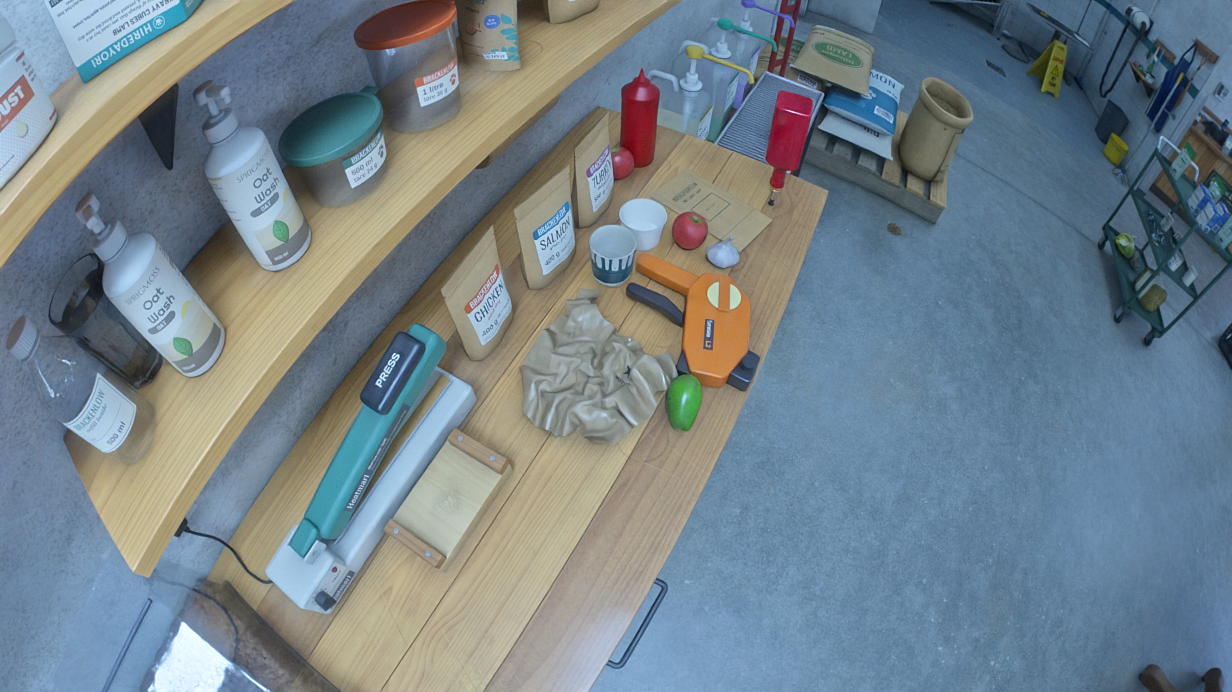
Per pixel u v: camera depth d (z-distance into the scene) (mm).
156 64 205
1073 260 2260
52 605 345
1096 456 1606
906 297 2062
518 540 740
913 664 1276
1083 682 1073
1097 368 1857
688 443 823
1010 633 1271
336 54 562
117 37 207
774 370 1874
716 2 1738
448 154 569
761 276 1001
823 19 3661
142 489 347
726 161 1186
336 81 588
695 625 1412
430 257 981
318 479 777
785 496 1624
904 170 2544
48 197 170
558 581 708
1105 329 1991
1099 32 3422
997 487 1587
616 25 754
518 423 840
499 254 1026
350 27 557
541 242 890
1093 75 3664
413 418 770
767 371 1872
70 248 327
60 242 312
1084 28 3588
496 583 704
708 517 1595
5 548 277
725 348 868
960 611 1353
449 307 762
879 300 2050
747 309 910
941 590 1405
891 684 1249
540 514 762
